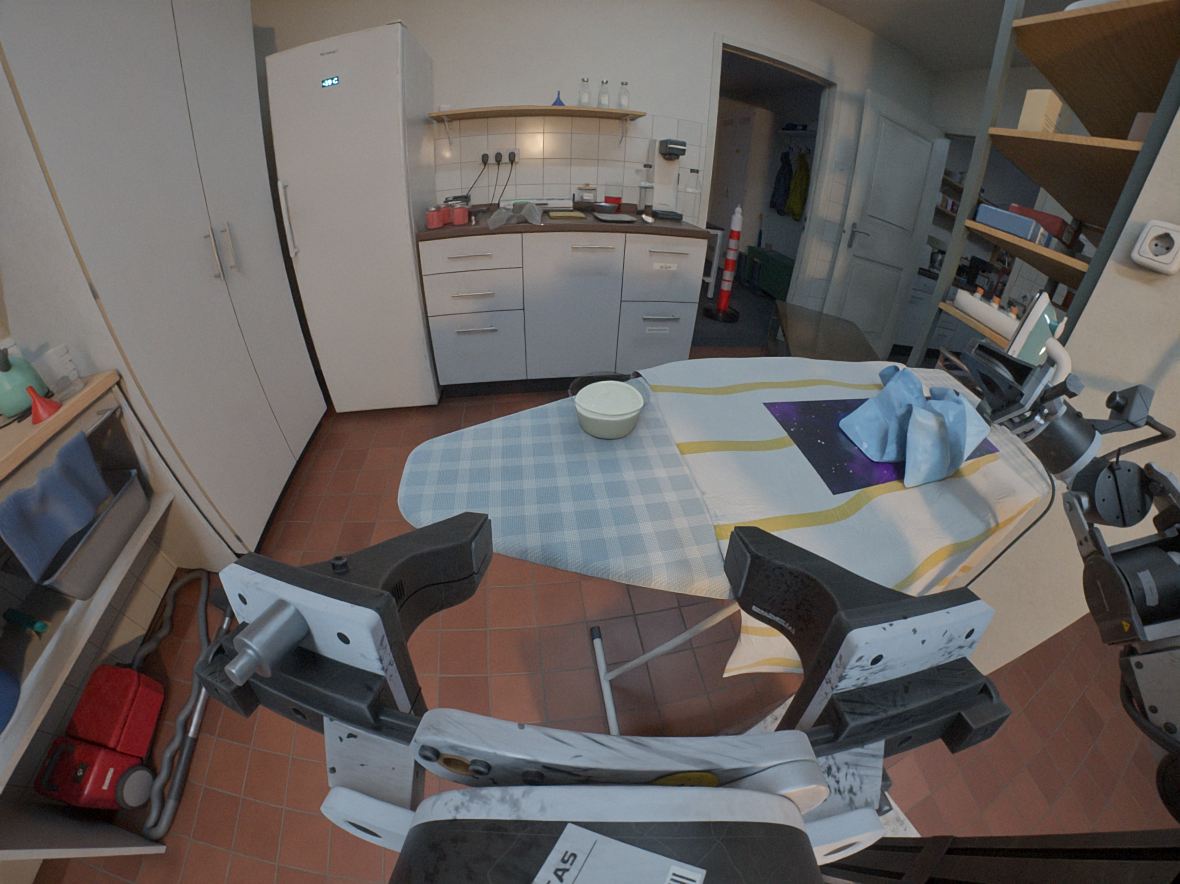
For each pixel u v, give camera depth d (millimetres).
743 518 309
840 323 2076
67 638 334
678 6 1222
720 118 3823
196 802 416
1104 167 261
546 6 1191
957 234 625
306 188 1127
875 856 149
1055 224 421
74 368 409
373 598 59
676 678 932
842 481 342
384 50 863
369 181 1186
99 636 539
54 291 361
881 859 141
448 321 1683
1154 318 211
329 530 1274
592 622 1082
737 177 3839
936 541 264
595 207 1738
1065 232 419
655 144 1644
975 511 295
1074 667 603
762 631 258
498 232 1460
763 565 100
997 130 410
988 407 437
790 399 465
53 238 304
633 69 1468
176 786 410
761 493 332
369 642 53
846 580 82
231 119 714
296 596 54
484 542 120
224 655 51
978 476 343
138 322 554
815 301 2499
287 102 878
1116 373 290
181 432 736
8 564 306
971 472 350
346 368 1672
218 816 414
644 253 1618
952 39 906
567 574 1219
